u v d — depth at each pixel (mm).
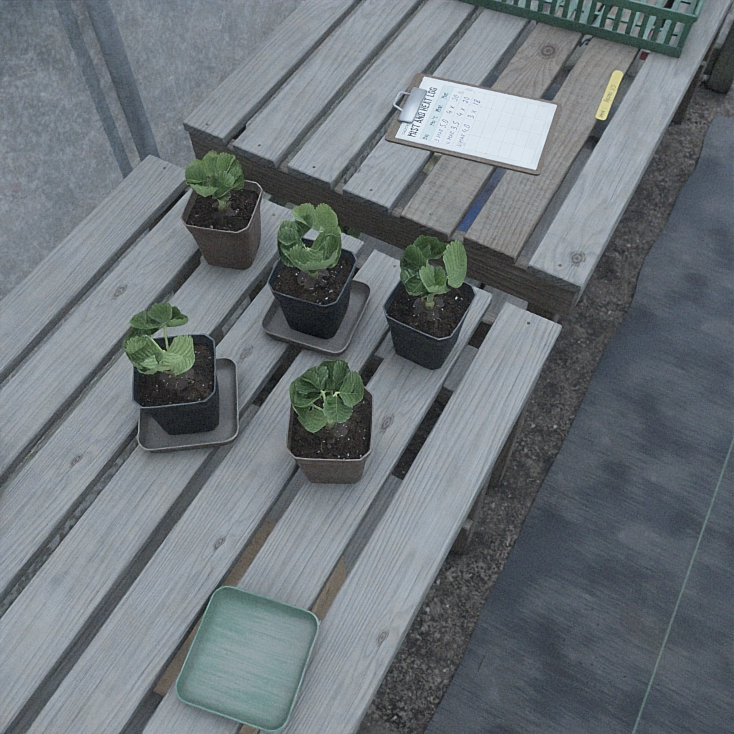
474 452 866
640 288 1960
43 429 896
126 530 821
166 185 1096
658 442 1727
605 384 1807
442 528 819
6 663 750
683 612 1525
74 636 765
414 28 1285
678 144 2246
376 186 1090
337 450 783
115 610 776
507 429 882
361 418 802
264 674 739
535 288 1053
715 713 1428
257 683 735
